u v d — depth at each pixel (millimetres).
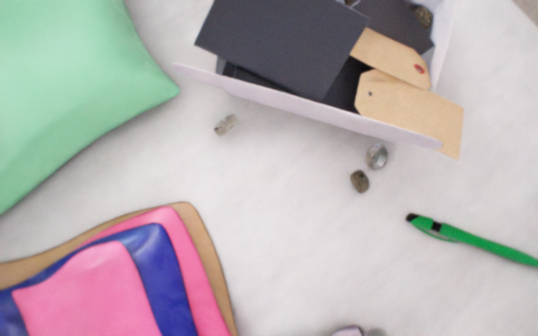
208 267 502
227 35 437
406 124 463
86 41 495
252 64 447
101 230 513
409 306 502
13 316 466
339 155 537
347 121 383
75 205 524
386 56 483
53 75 483
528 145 540
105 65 491
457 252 514
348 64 482
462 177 532
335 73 448
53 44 494
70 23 500
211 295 479
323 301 504
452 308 501
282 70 449
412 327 497
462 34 570
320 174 532
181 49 563
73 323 442
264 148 538
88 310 446
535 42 569
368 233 519
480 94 553
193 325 461
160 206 521
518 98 553
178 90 536
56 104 485
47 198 526
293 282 508
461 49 565
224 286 502
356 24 429
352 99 476
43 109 481
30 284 483
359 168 534
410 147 539
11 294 481
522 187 530
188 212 518
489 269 510
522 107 550
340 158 536
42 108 480
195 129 543
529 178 532
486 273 509
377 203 526
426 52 542
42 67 483
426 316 500
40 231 518
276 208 524
